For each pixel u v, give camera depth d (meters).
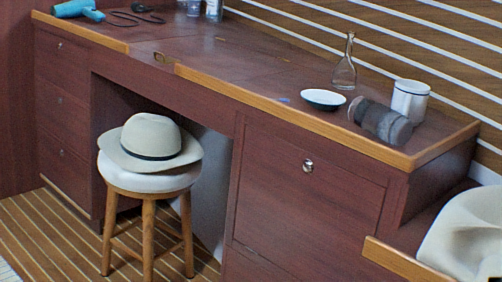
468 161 1.249
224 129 1.317
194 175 1.563
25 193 2.181
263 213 1.284
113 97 1.813
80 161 1.889
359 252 1.106
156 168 1.481
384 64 1.502
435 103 1.357
